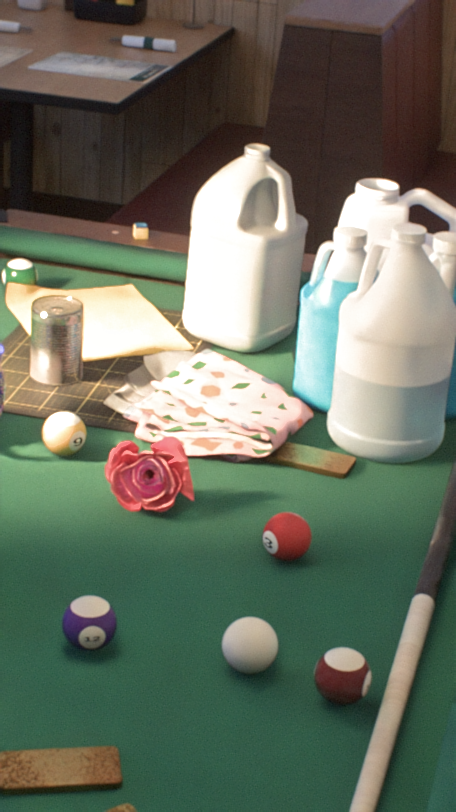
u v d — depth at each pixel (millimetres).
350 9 3588
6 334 2301
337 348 1987
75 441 1921
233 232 2204
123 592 1662
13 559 1710
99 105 3758
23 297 2430
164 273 2535
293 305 2316
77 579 1680
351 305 1953
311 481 1929
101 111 3763
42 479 1887
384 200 2159
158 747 1421
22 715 1452
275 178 2210
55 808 1334
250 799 1362
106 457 1953
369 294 1929
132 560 1725
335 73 3504
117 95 3815
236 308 2247
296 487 1912
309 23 3468
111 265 2556
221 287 2248
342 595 1686
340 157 3580
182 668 1539
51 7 4809
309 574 1722
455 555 1783
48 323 2094
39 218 2668
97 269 2606
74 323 2104
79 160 5049
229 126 4768
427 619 1617
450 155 4625
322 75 3514
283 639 1599
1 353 1953
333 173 3600
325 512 1857
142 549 1748
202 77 4824
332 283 2042
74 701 1477
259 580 1703
